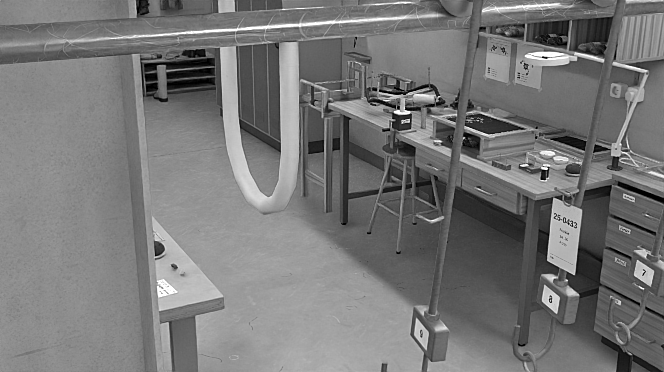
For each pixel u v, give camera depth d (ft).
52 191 4.043
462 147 12.708
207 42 1.881
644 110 12.297
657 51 11.659
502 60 15.028
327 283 13.674
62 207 4.091
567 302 2.726
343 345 11.733
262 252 14.898
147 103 26.243
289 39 1.985
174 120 24.150
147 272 4.175
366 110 15.023
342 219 16.142
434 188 15.050
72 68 3.915
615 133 12.876
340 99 17.507
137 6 26.806
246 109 22.409
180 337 7.807
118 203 4.225
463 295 13.263
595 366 11.214
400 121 13.434
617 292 11.585
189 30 1.848
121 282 4.364
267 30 1.937
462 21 2.202
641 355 10.978
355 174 19.290
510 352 11.562
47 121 3.932
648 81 12.148
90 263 4.249
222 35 1.888
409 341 11.847
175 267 8.123
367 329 12.182
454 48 16.287
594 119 2.506
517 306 12.902
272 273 14.042
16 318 4.147
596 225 13.549
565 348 11.671
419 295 13.259
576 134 13.192
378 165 19.710
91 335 4.371
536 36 13.041
